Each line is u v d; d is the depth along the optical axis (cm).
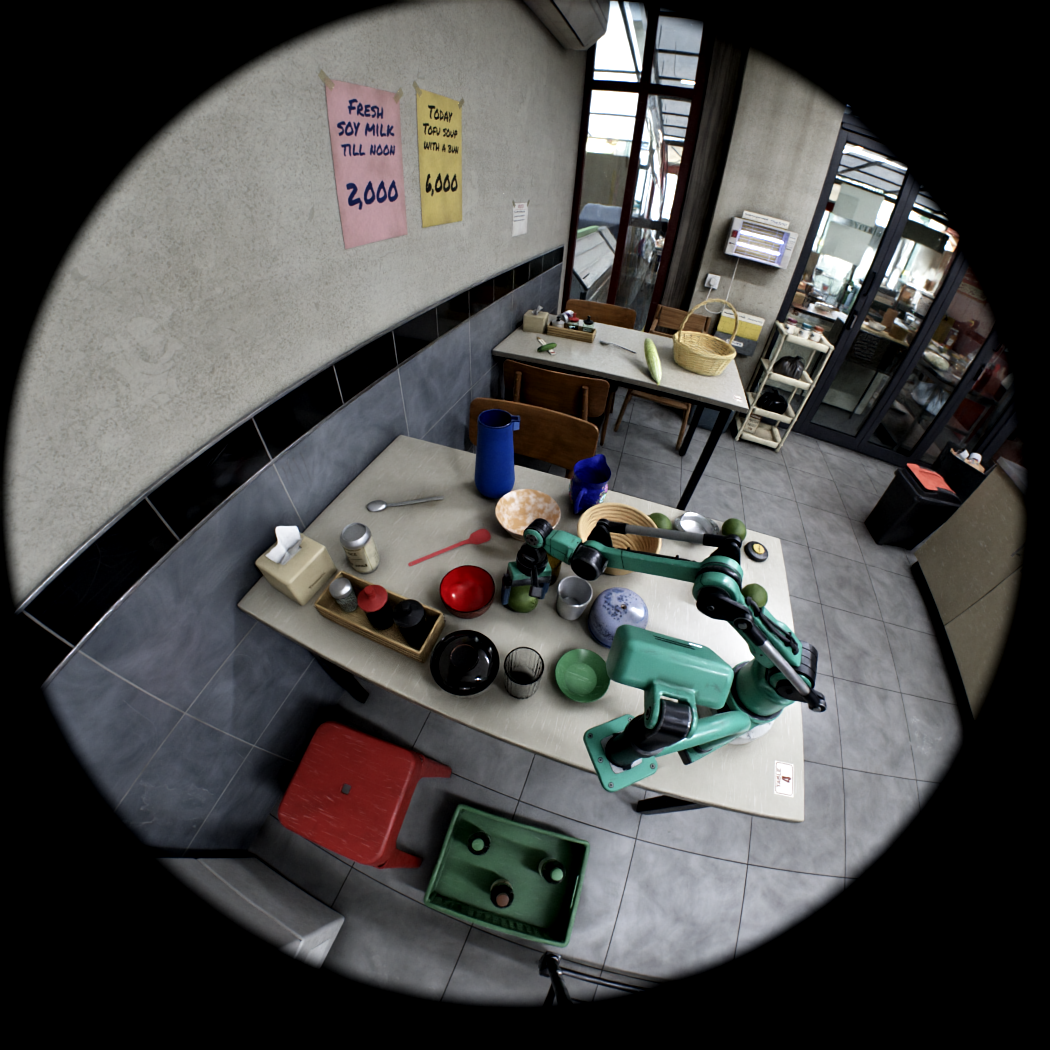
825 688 130.7
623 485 219.0
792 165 158.2
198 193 41.9
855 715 121.0
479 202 121.6
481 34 81.6
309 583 74.0
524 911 81.4
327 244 70.2
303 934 55.5
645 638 28.1
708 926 76.0
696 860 90.8
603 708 63.0
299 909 66.0
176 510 55.7
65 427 35.8
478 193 118.7
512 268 167.2
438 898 82.0
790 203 172.1
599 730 34.2
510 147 126.9
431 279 111.7
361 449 104.2
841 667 137.0
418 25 61.2
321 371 80.6
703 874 87.5
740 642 72.4
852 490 228.8
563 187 202.4
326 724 81.6
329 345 81.6
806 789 103.2
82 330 34.5
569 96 162.3
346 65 52.5
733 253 196.9
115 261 35.3
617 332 202.8
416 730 120.1
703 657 26.1
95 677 43.8
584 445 123.2
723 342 174.1
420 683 64.9
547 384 150.5
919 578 170.2
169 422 51.3
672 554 89.5
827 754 111.3
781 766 53.9
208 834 69.7
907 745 108.6
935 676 128.7
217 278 51.1
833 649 143.6
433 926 77.4
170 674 58.7
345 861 87.9
